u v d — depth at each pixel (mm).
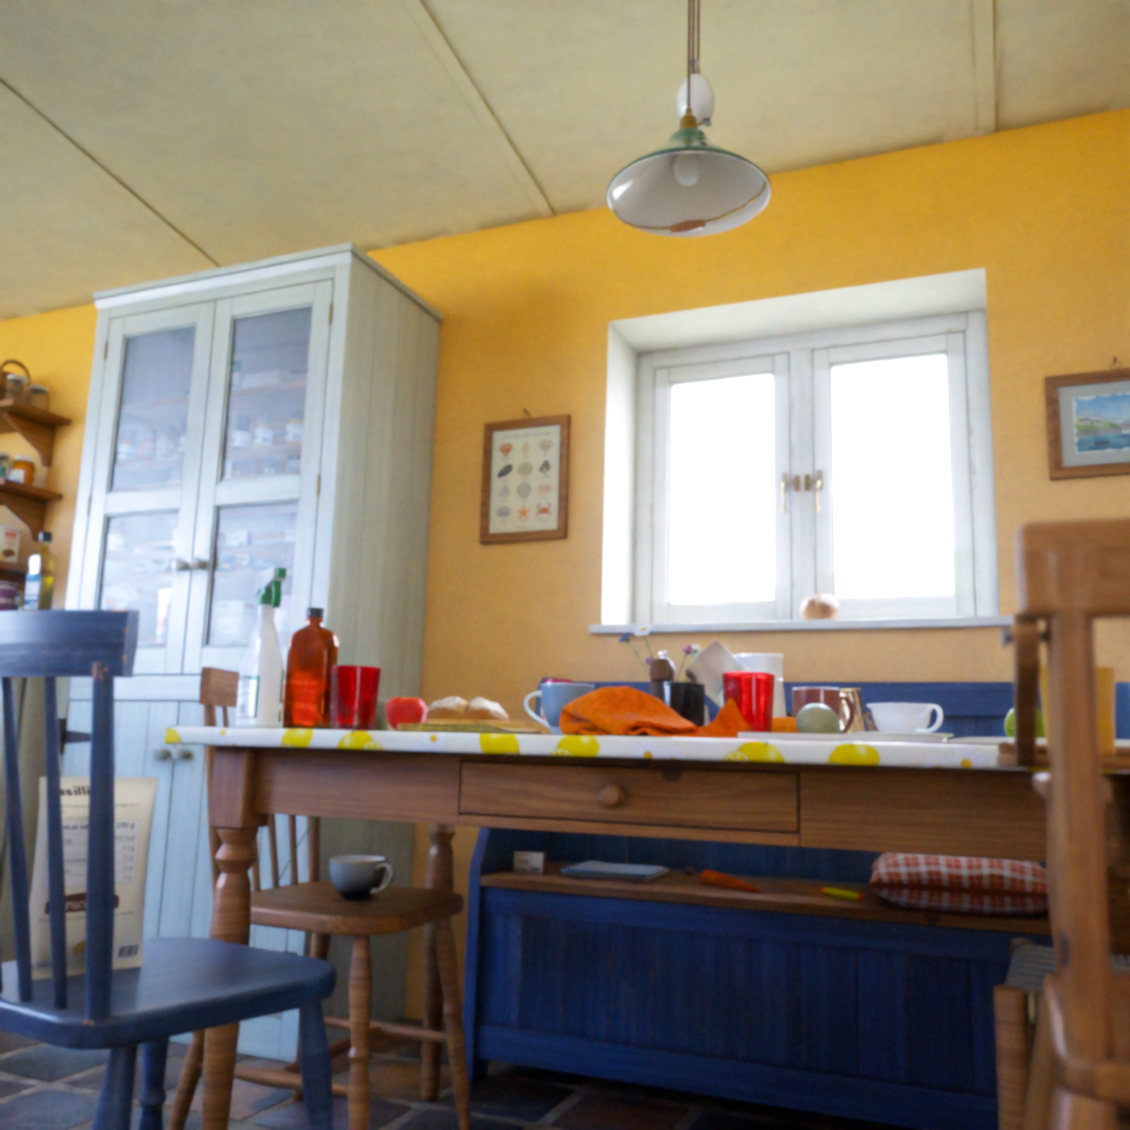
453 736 1454
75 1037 1075
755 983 2102
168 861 2638
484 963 2338
